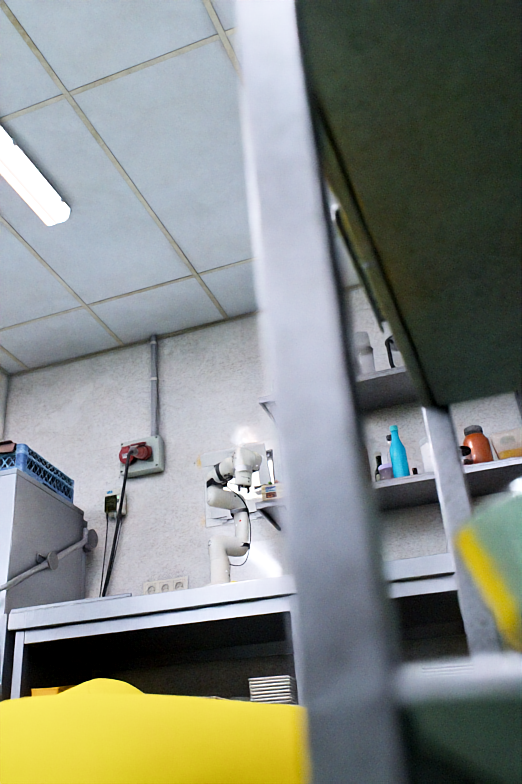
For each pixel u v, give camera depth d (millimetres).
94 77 3000
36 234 3753
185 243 3827
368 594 348
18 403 4725
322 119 763
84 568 3935
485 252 933
